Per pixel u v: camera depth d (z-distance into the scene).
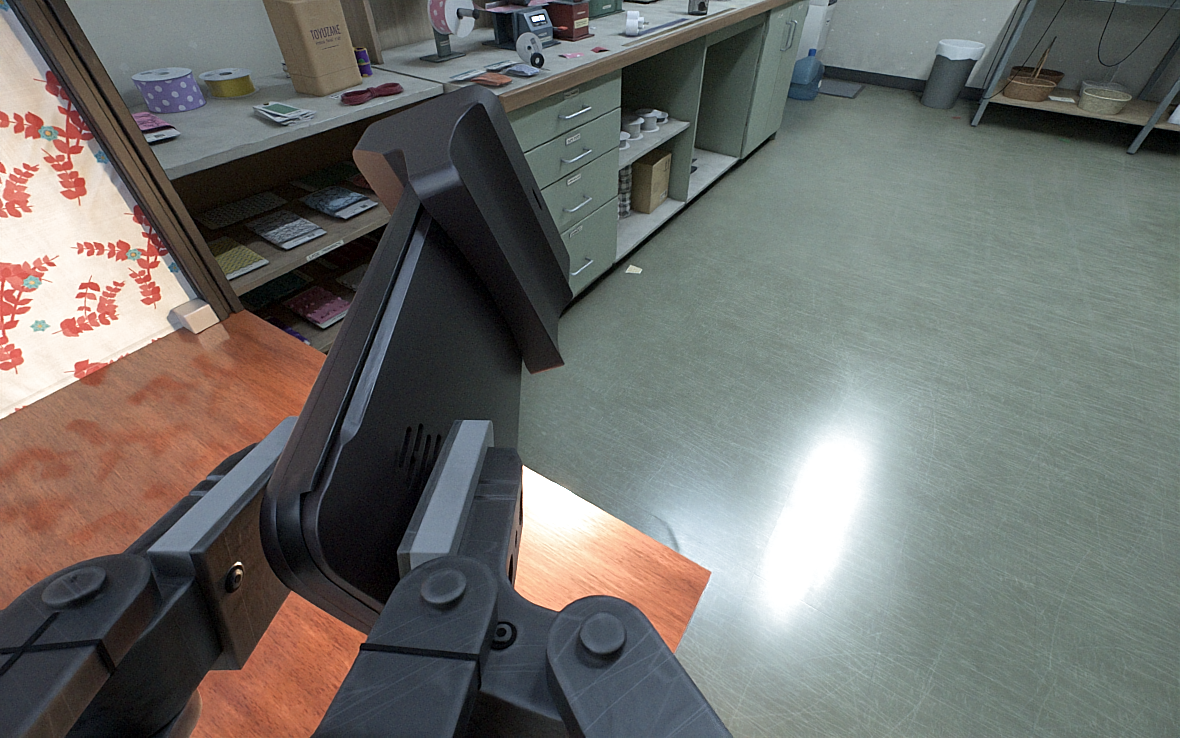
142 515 0.578
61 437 0.658
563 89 1.437
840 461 1.559
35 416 0.683
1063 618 1.227
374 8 1.526
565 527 0.574
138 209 0.722
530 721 0.053
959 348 1.957
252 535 0.074
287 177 1.502
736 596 1.255
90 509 0.583
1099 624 1.218
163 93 1.109
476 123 0.157
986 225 2.694
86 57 0.598
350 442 0.081
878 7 4.332
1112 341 2.000
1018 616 1.229
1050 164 3.324
